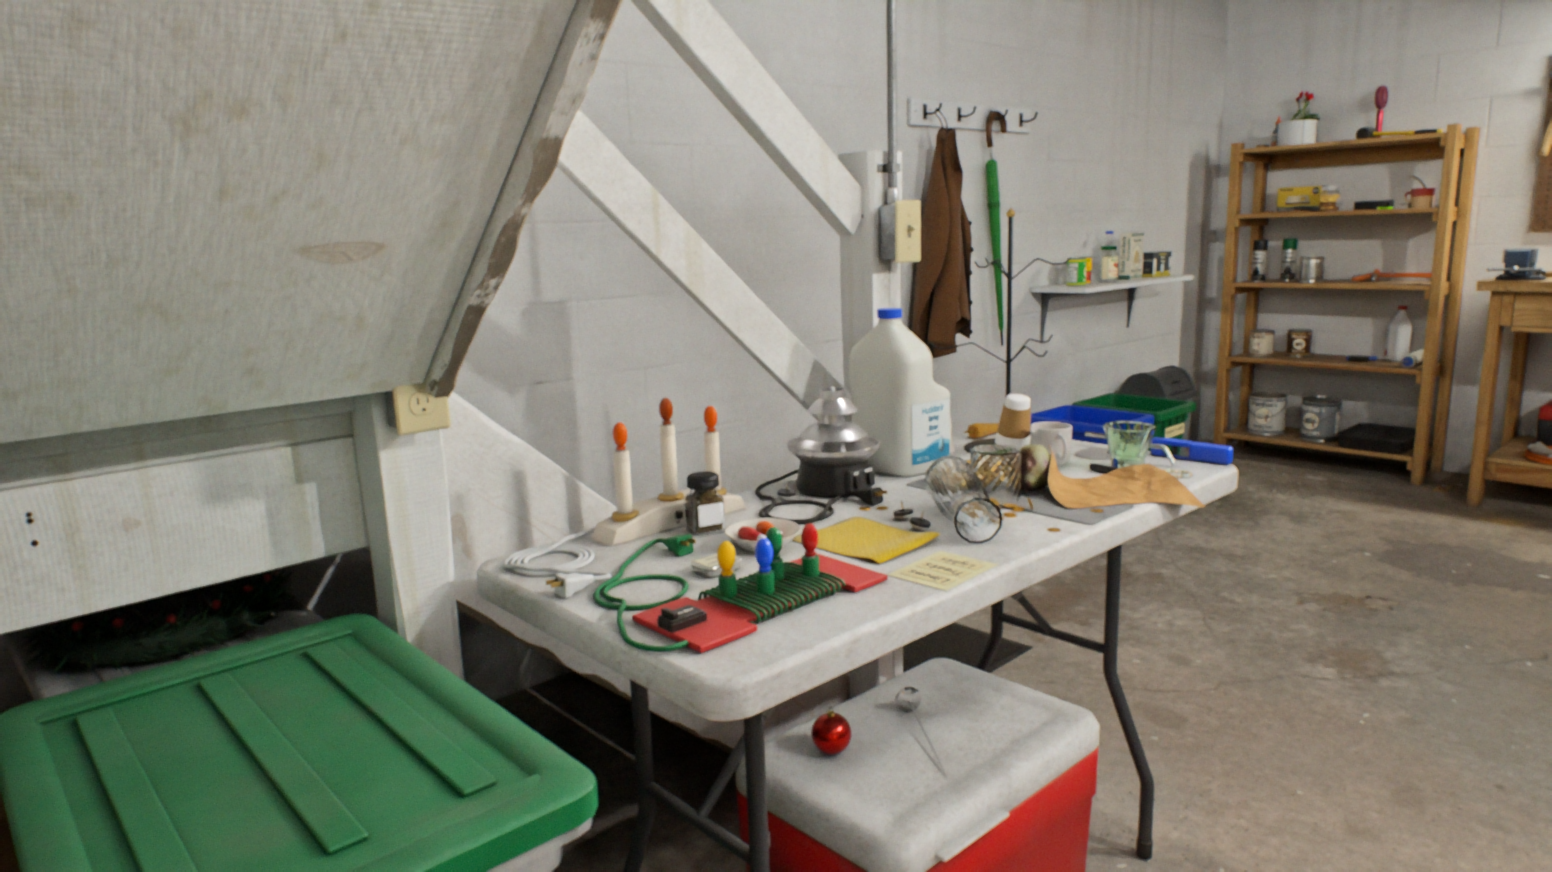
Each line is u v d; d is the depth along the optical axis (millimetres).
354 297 1035
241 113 782
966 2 3471
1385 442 4309
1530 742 2180
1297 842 1863
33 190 751
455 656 1375
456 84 863
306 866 787
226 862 796
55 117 710
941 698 1729
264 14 722
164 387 1010
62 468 1114
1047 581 3259
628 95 2592
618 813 2034
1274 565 3333
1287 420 4928
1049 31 3830
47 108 702
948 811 1392
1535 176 4043
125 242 833
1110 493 1588
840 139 3139
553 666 2664
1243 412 5019
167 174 797
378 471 1274
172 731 1017
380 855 789
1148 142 4459
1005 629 2886
